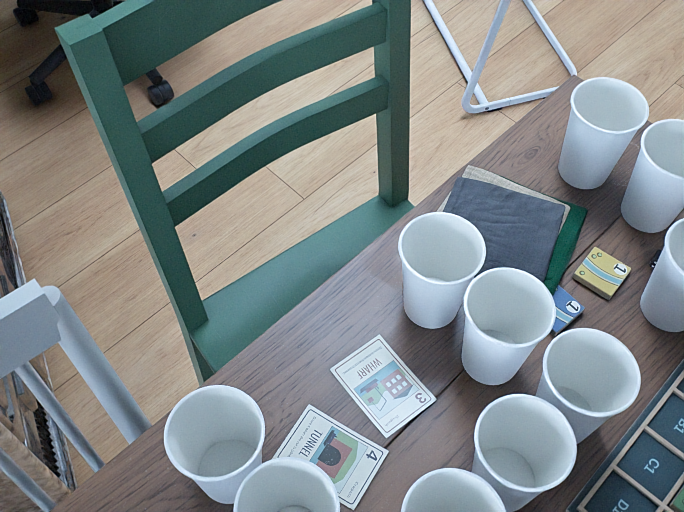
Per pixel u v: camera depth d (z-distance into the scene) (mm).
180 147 1879
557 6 2158
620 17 2134
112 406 811
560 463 632
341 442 722
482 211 849
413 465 710
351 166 1848
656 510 680
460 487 620
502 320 759
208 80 870
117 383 797
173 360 1575
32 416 1314
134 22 743
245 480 593
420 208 867
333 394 748
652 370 762
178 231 1746
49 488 1258
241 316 1116
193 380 1552
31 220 1762
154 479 703
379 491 698
